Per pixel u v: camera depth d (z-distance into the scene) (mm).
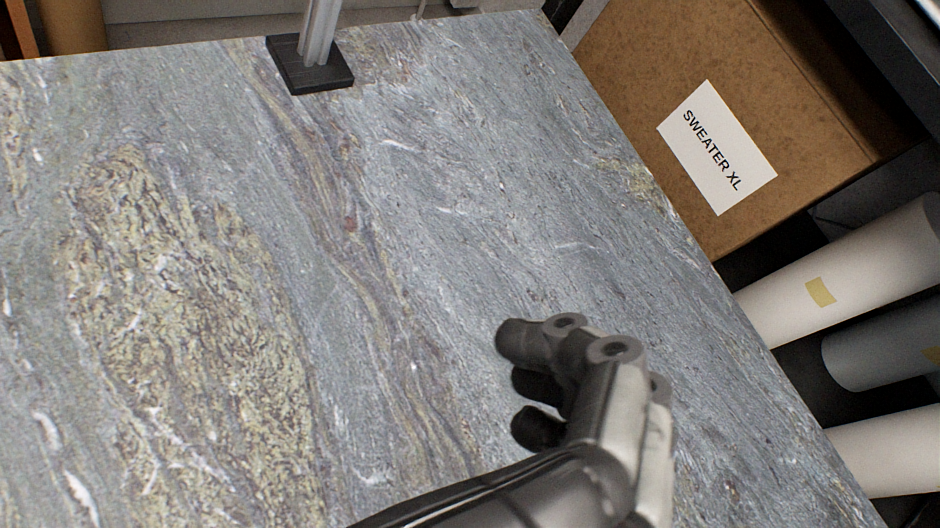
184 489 355
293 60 514
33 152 407
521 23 682
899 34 538
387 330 451
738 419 548
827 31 720
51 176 404
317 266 452
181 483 356
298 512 374
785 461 548
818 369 927
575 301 534
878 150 638
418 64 588
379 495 397
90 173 416
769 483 530
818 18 726
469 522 96
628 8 802
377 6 1644
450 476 421
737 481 517
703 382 551
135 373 372
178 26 1368
